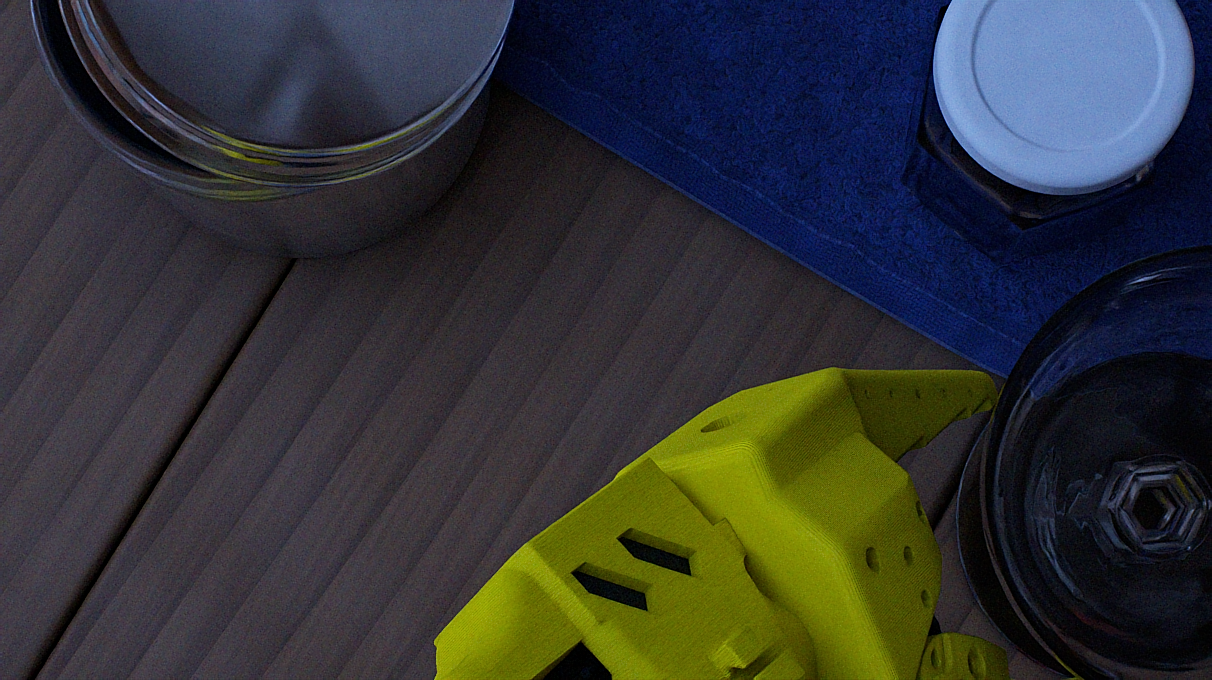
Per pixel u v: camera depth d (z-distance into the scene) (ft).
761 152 2.281
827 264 2.266
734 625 1.661
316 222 2.122
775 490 1.698
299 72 1.916
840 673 1.709
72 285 2.277
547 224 2.285
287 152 1.905
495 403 2.261
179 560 2.241
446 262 2.280
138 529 2.245
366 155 1.930
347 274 2.279
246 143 1.899
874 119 2.286
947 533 2.244
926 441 1.866
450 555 2.241
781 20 2.299
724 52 2.295
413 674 2.226
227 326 2.272
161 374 2.265
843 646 1.702
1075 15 2.032
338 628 2.232
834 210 2.273
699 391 2.263
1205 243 2.269
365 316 2.273
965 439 2.257
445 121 1.985
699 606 1.656
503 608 1.599
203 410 2.265
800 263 2.278
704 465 1.711
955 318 2.259
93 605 2.235
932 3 2.302
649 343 2.269
